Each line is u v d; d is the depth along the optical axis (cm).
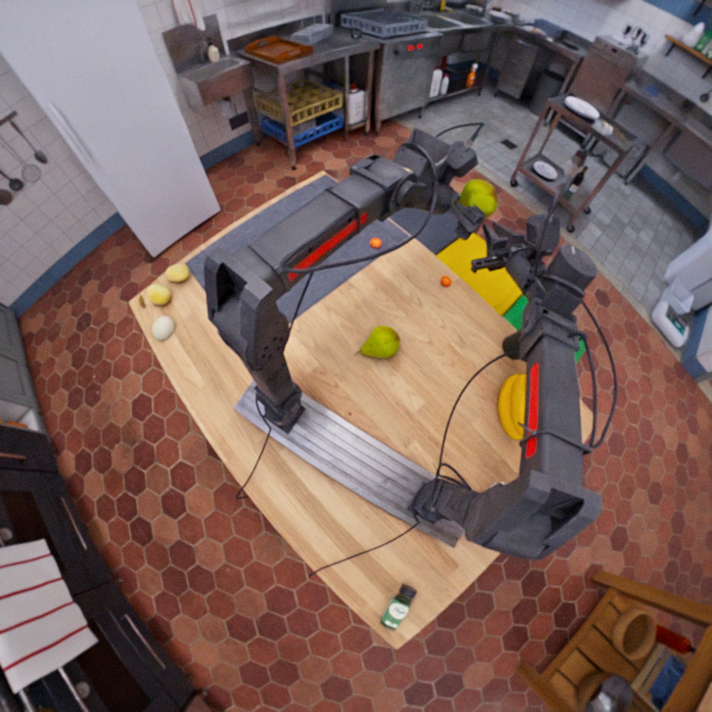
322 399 74.7
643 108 211.1
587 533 139.4
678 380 171.9
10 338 155.1
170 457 152.8
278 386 48.3
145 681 83.5
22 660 49.6
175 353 78.0
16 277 161.7
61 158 136.9
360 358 78.3
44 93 77.1
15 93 93.4
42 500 108.3
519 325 112.1
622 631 96.3
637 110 217.2
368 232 91.6
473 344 80.1
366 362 77.9
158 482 147.6
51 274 185.3
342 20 175.1
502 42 270.1
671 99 180.6
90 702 60.2
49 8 57.7
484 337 80.8
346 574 61.0
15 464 105.0
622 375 172.7
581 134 254.2
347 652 120.2
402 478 64.9
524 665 111.8
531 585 131.0
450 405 74.6
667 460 151.9
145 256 198.8
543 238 35.0
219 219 209.2
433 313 82.8
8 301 166.3
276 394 50.2
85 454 149.8
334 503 66.6
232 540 139.6
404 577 60.8
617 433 159.3
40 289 184.5
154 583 127.8
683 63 156.6
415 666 117.1
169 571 131.0
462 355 79.0
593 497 21.8
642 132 228.4
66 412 157.9
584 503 21.4
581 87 217.3
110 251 201.8
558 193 32.4
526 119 278.6
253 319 28.2
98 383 165.6
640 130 228.8
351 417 73.4
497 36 220.8
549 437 25.7
